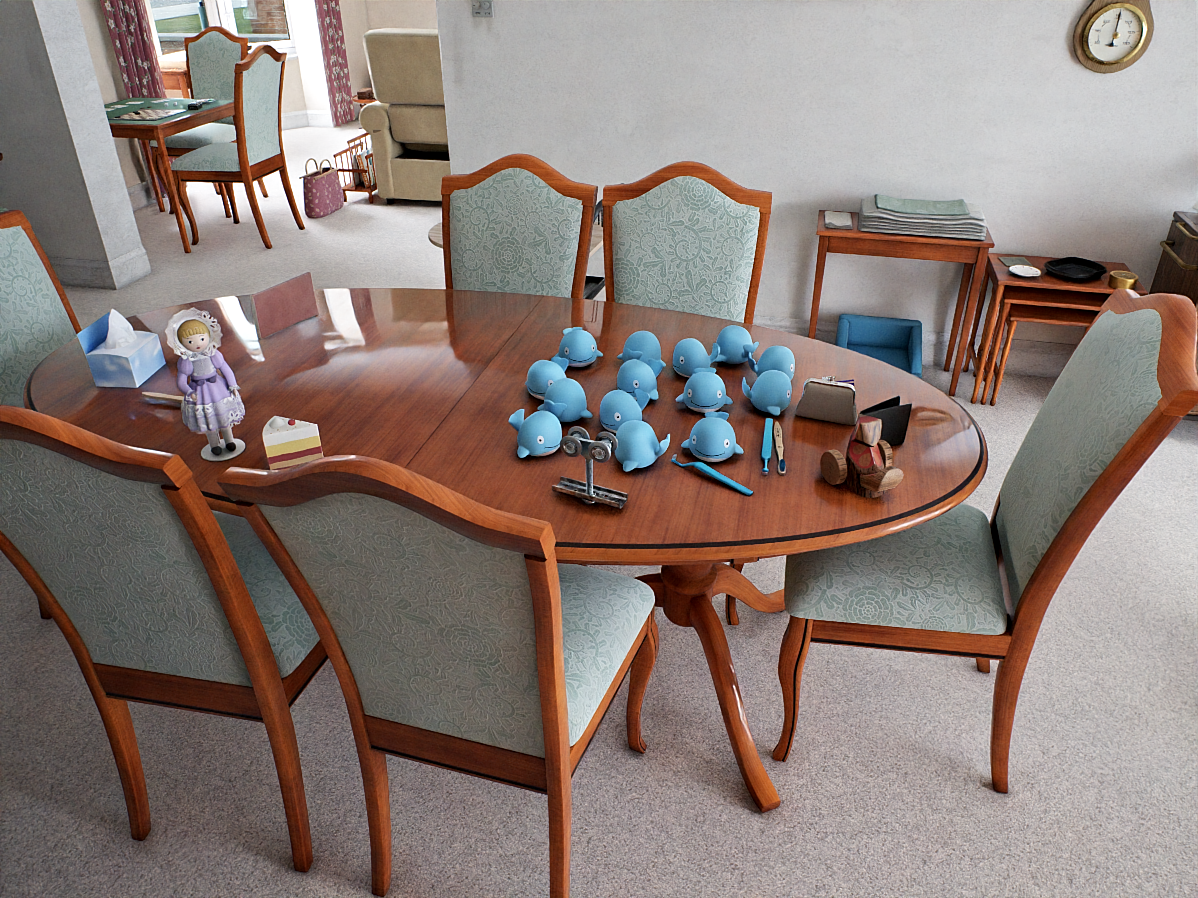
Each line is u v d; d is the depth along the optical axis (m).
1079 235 3.268
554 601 1.122
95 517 1.278
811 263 3.561
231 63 5.444
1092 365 1.592
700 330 2.094
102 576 1.396
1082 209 3.220
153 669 1.546
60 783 1.881
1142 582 2.450
